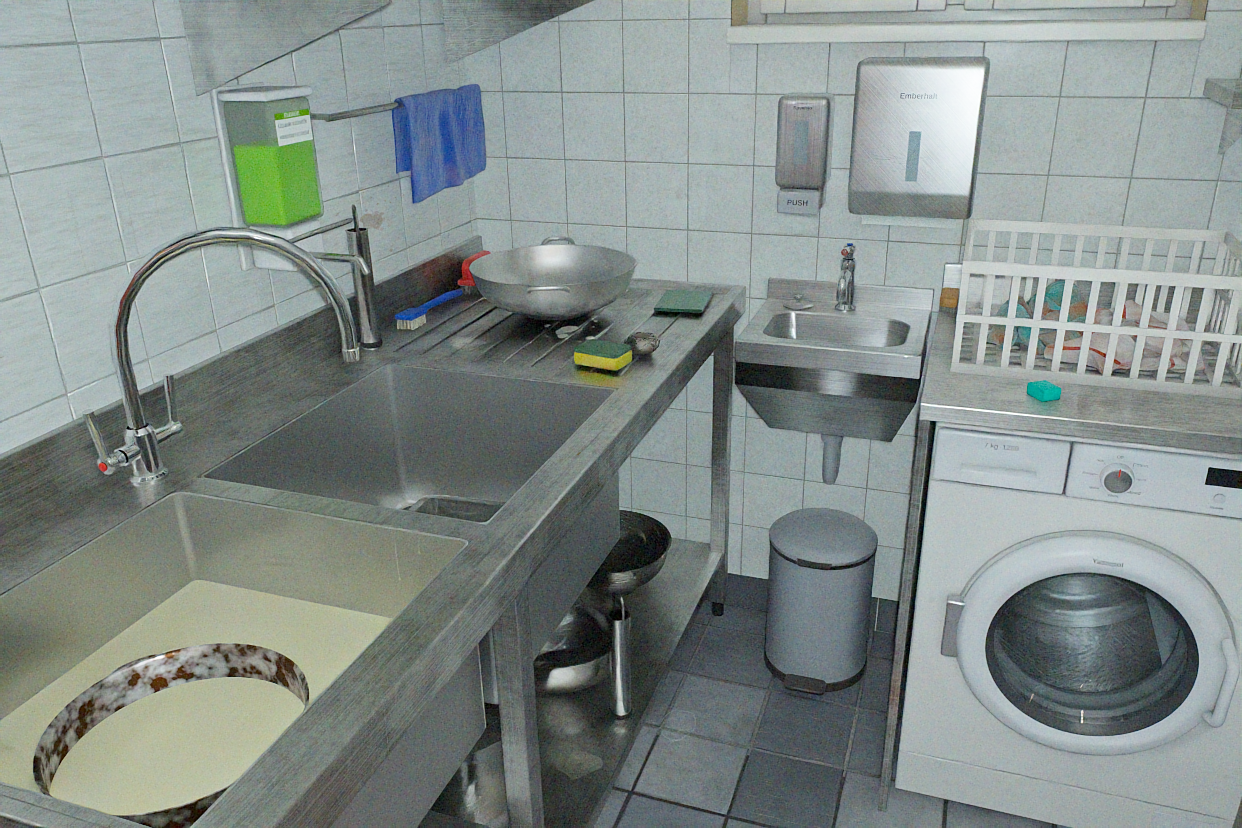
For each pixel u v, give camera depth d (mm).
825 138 2032
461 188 2384
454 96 2169
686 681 2369
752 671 2399
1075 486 1649
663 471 2572
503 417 1851
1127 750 1755
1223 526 1597
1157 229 1858
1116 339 1624
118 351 1365
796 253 2236
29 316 1320
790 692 2324
